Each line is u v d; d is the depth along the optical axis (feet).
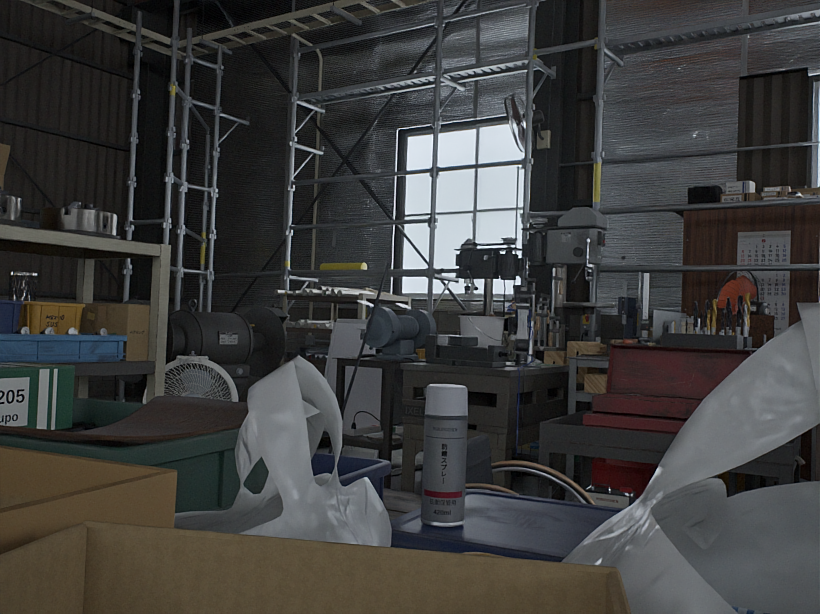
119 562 0.865
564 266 18.880
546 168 22.944
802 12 17.338
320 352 24.124
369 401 19.491
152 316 9.754
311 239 29.475
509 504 4.572
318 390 1.902
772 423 1.081
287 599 0.830
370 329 16.144
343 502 1.886
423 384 13.466
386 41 27.940
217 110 27.290
